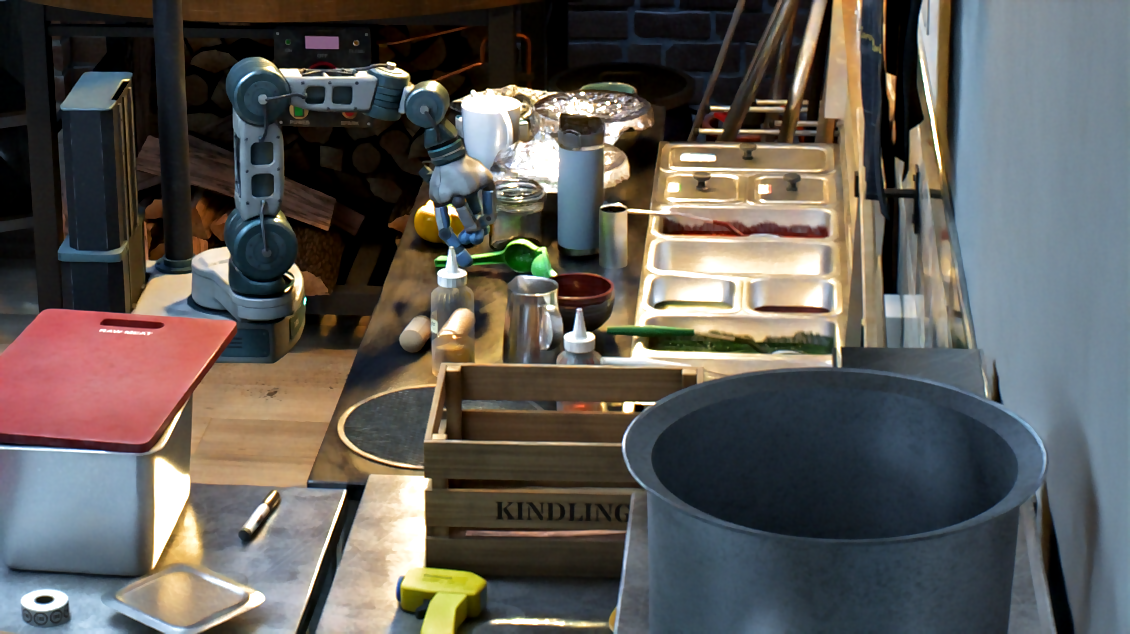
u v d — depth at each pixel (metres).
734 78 8.484
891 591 1.475
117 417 3.709
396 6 6.266
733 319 4.403
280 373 6.603
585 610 3.477
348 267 7.284
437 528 3.590
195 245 6.666
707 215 4.921
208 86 7.267
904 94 2.771
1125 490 1.401
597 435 3.791
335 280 6.690
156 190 7.150
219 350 3.939
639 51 8.521
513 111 5.225
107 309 4.778
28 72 6.627
